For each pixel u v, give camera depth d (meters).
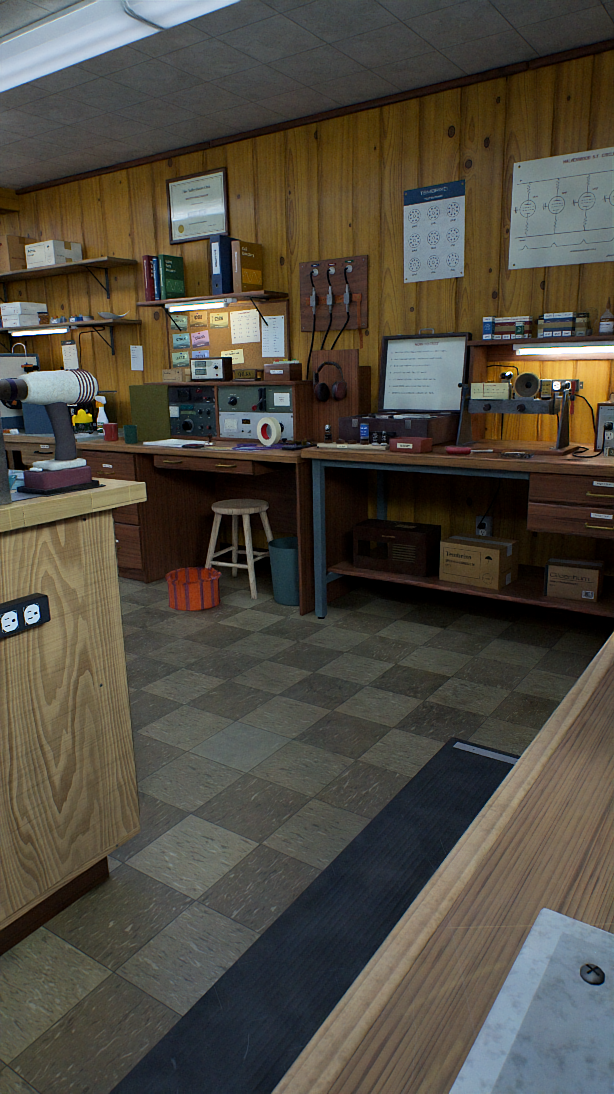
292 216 3.697
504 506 3.395
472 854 0.334
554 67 2.891
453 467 2.796
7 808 1.350
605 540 3.172
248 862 1.695
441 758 2.117
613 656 0.554
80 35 2.460
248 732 2.301
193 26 2.572
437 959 0.275
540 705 2.438
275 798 1.945
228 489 4.240
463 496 3.500
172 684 2.665
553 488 2.580
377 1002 0.258
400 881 1.616
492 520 3.438
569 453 2.758
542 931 0.271
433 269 3.341
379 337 3.574
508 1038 0.229
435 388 3.408
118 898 1.589
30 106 3.306
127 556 3.944
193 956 1.427
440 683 2.623
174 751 2.196
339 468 3.482
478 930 0.288
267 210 3.772
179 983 1.365
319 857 1.707
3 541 1.277
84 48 2.559
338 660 2.849
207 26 2.574
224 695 2.566
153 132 3.705
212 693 2.584
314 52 2.806
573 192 2.946
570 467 2.506
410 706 2.452
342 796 1.947
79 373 1.386
